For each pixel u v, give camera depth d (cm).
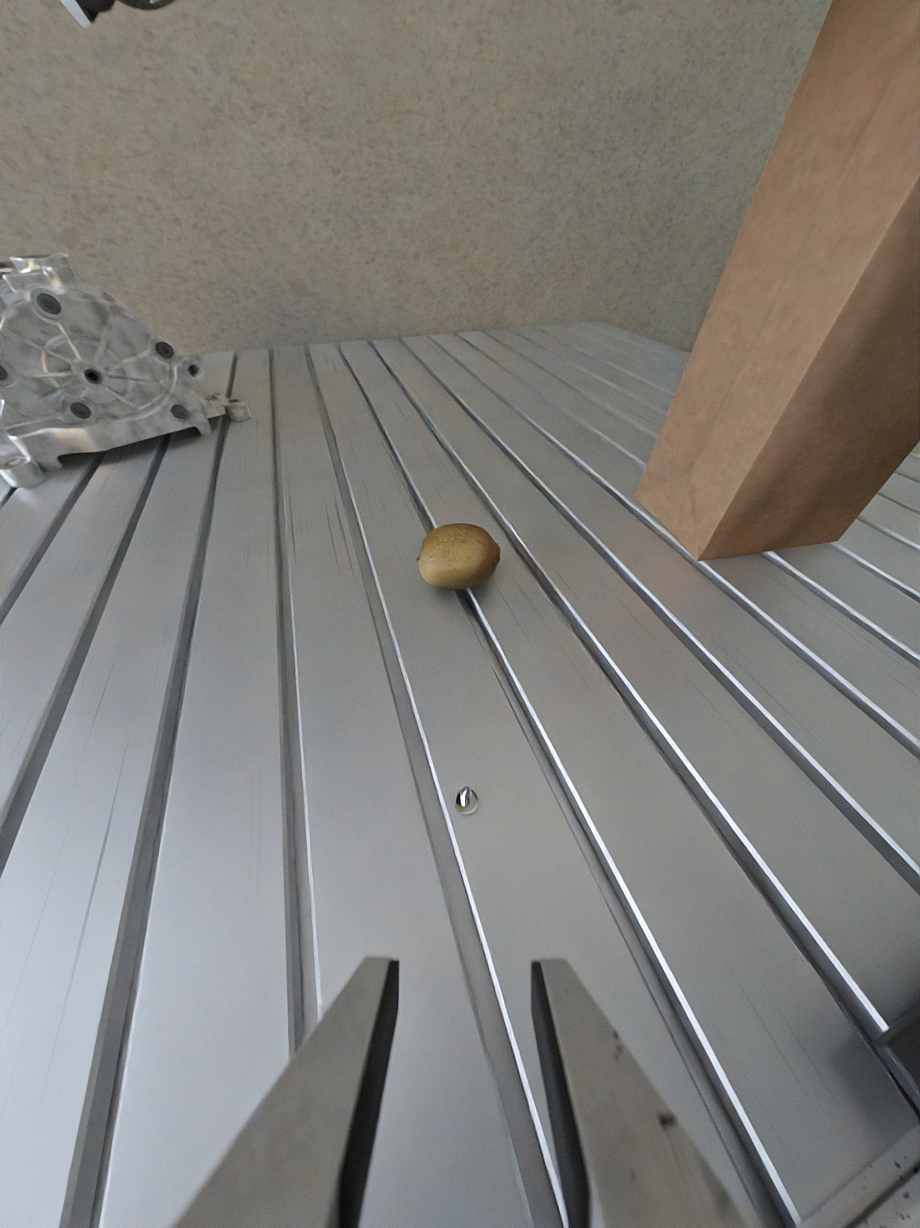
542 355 68.0
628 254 84.5
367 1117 5.3
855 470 25.6
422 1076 12.1
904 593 27.8
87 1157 11.3
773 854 16.3
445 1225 10.4
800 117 18.8
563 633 24.5
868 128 17.0
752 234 21.7
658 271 88.9
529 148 68.0
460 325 83.6
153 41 50.0
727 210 84.7
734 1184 10.8
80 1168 11.1
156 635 24.3
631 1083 5.6
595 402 53.7
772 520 27.5
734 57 68.4
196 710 20.8
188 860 16.1
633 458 41.4
